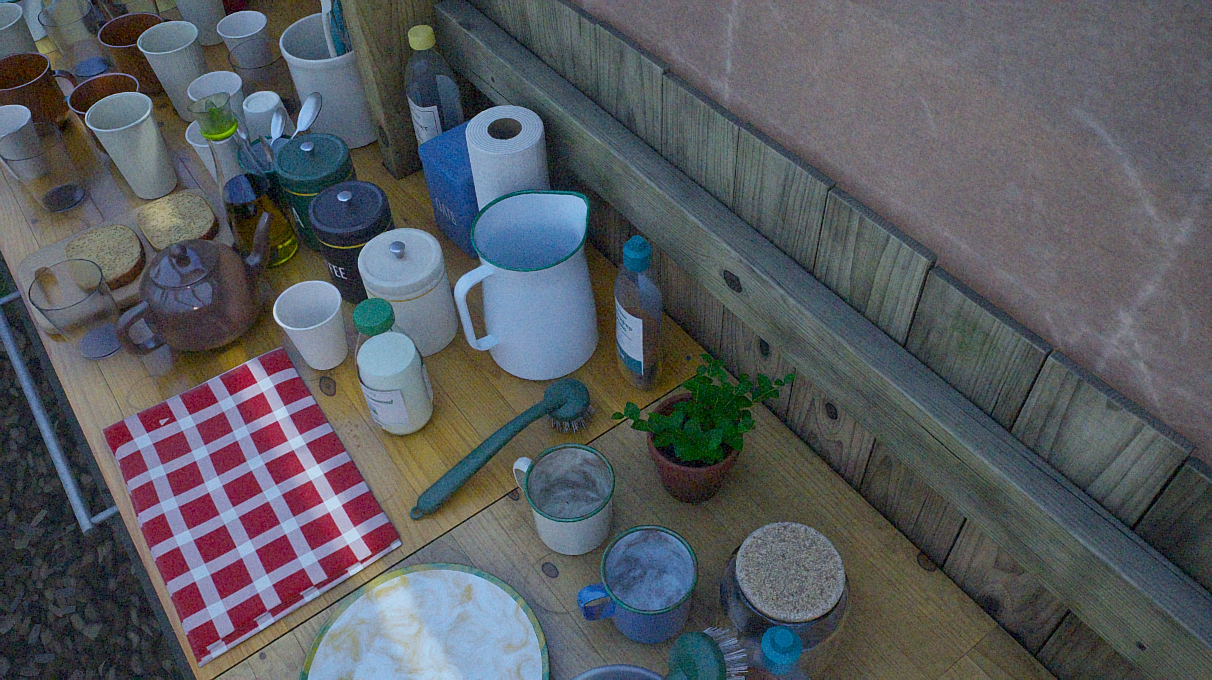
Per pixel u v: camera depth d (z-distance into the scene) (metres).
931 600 0.961
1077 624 0.849
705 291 1.122
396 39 1.268
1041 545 0.771
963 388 0.824
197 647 0.946
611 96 1.081
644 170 1.031
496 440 1.051
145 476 1.079
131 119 1.374
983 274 0.791
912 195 0.814
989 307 0.759
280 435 1.113
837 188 0.846
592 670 0.764
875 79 0.785
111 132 1.296
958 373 0.820
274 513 1.045
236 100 1.426
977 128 0.722
